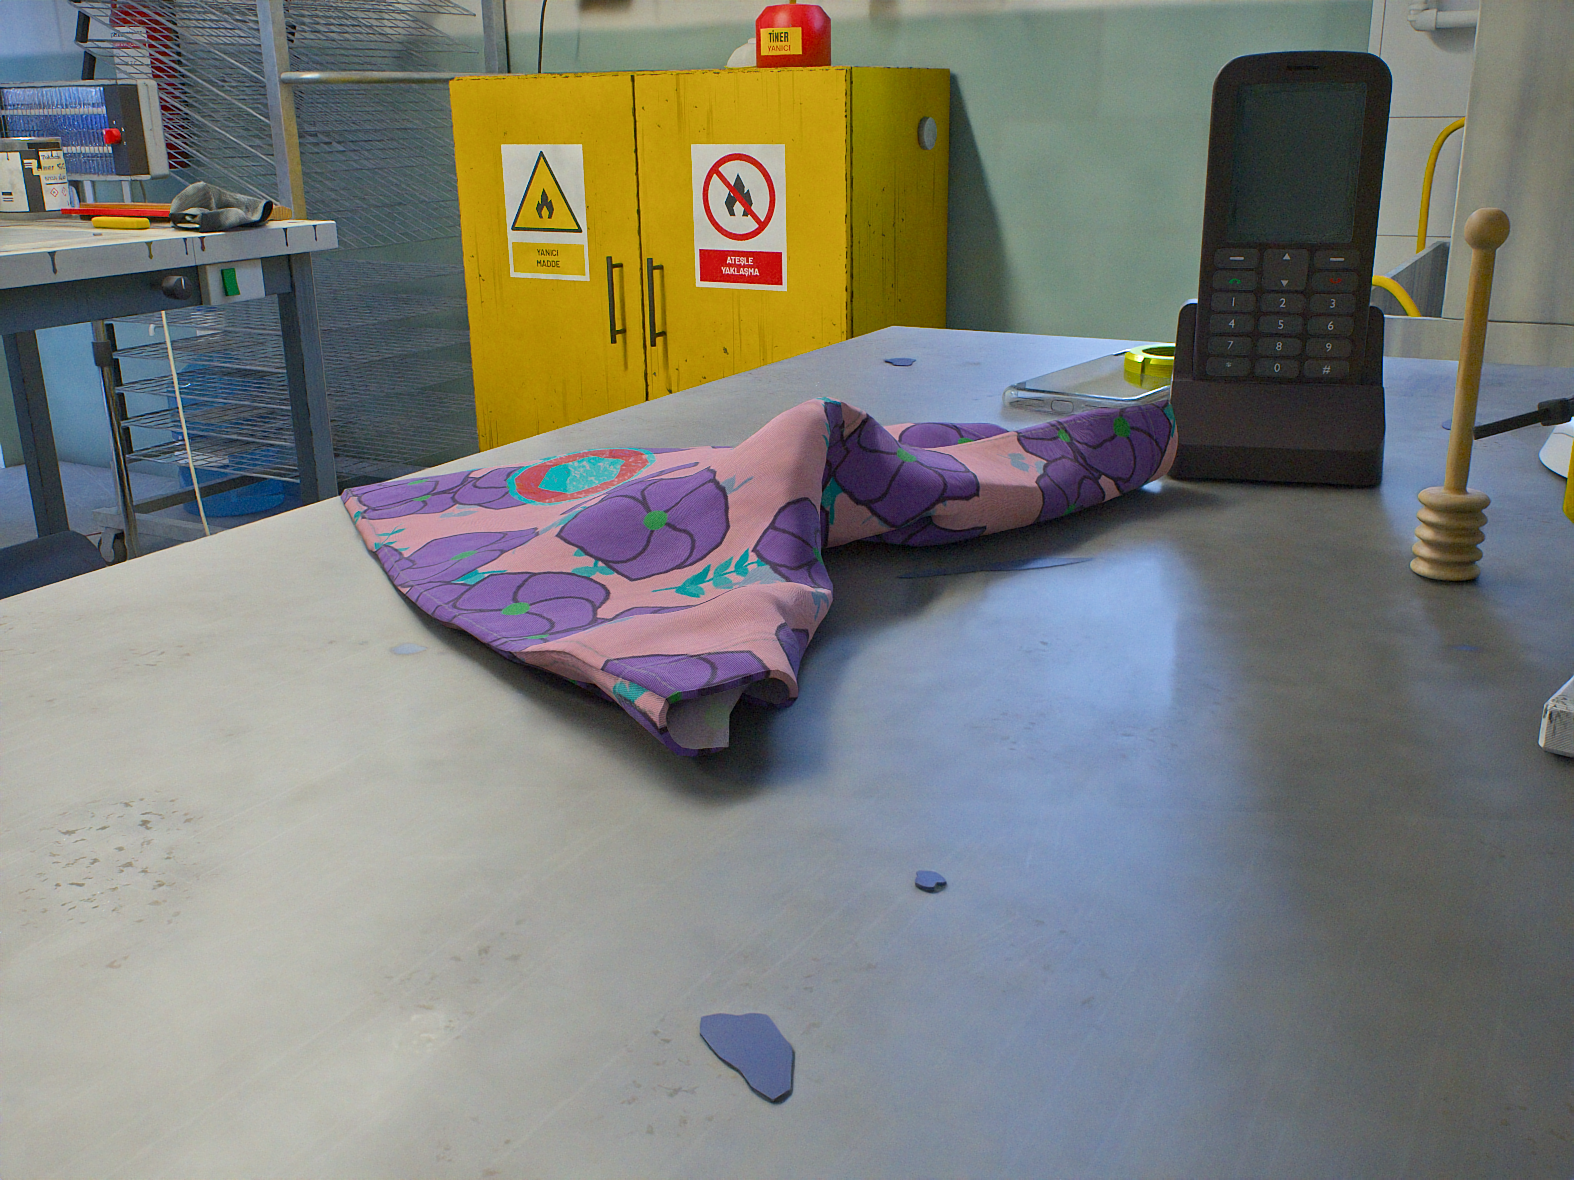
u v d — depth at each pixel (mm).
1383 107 555
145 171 2818
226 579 486
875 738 357
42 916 284
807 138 2668
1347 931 272
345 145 3705
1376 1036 241
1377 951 265
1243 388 591
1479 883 287
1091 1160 214
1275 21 2667
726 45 3203
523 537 480
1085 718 366
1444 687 382
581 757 349
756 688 379
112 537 3558
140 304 2051
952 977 259
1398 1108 224
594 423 714
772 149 2707
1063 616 438
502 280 3092
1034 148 2943
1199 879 290
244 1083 234
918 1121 223
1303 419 579
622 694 346
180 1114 227
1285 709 370
